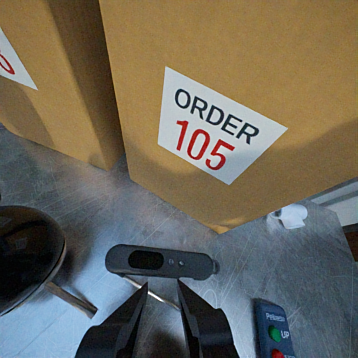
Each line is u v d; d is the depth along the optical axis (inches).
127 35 3.45
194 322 3.24
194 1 2.52
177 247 8.16
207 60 3.03
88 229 7.58
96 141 7.46
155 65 3.63
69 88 5.28
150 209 9.06
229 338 2.90
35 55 4.66
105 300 6.19
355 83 2.30
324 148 3.12
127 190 9.42
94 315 5.85
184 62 3.27
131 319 3.58
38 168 8.79
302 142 3.25
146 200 9.34
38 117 7.30
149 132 5.52
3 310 4.04
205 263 7.34
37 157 9.18
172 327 6.22
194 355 3.60
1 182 7.83
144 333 5.91
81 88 5.38
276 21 2.25
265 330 6.55
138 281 6.84
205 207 7.54
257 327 6.95
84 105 5.83
